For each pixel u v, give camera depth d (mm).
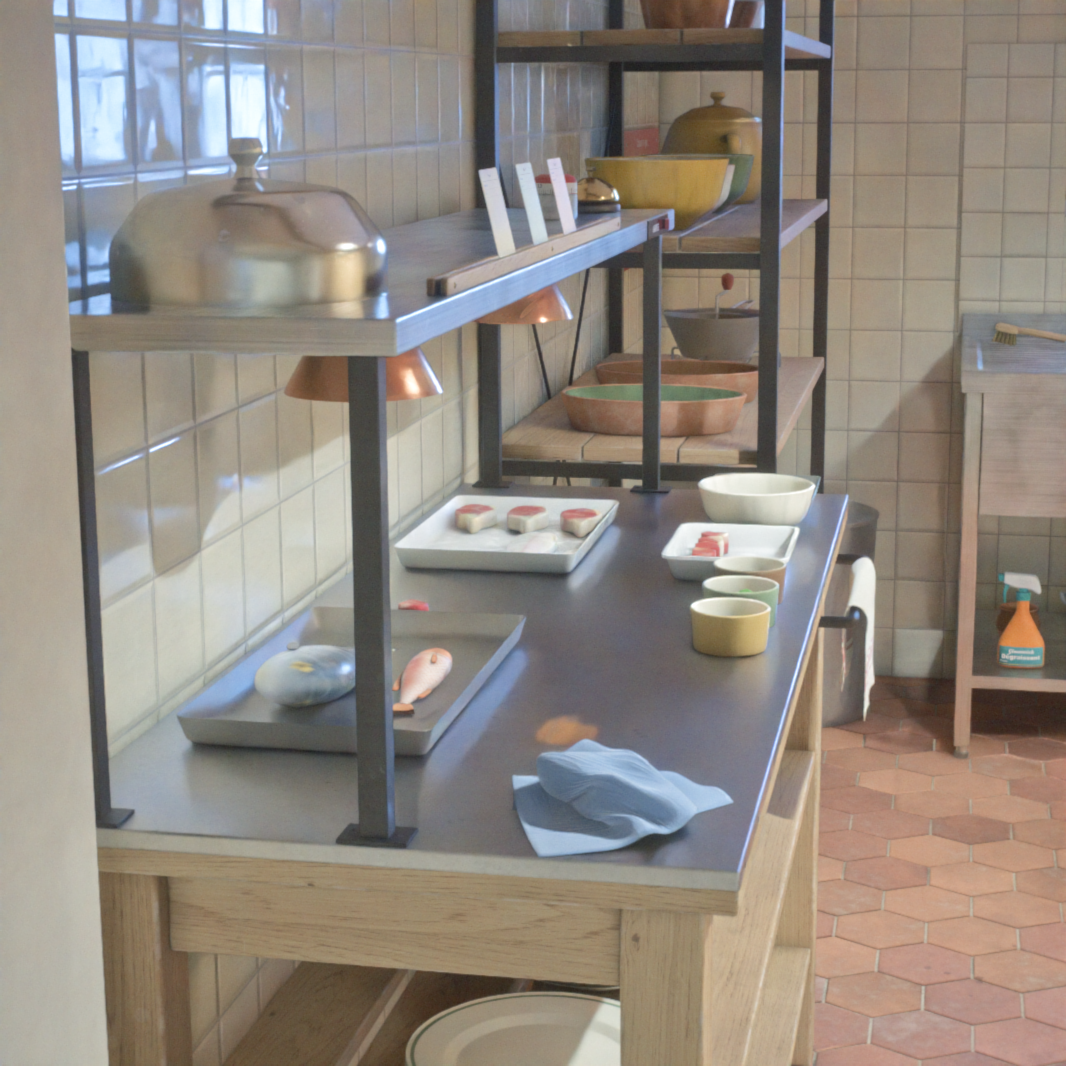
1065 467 4571
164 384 2026
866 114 5179
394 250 2309
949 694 5282
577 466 3364
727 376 3763
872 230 5233
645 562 2709
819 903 3918
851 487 5373
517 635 2280
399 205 2854
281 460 2389
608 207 3019
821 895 3958
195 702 1996
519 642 2315
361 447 1628
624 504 3095
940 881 4025
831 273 5274
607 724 2010
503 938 1737
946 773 4667
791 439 5380
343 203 1749
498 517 2994
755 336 4225
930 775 4659
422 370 2037
